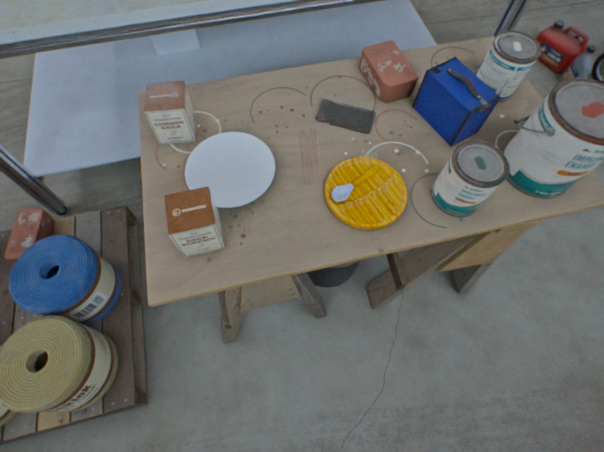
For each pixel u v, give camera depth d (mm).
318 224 784
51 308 1082
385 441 1245
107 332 1276
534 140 738
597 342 1398
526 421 1277
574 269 1528
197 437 1244
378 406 1292
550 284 1498
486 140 891
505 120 920
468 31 2195
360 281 1493
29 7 934
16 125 1835
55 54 1730
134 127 1537
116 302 1323
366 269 1516
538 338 1402
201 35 1800
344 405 1292
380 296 1368
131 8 936
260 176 825
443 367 1351
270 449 1231
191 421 1265
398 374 1339
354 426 1264
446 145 882
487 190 701
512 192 825
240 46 1767
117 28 969
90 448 1227
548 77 2029
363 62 962
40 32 920
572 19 2259
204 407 1284
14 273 1118
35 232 1318
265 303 996
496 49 858
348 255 753
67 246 1160
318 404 1292
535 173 771
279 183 828
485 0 2333
